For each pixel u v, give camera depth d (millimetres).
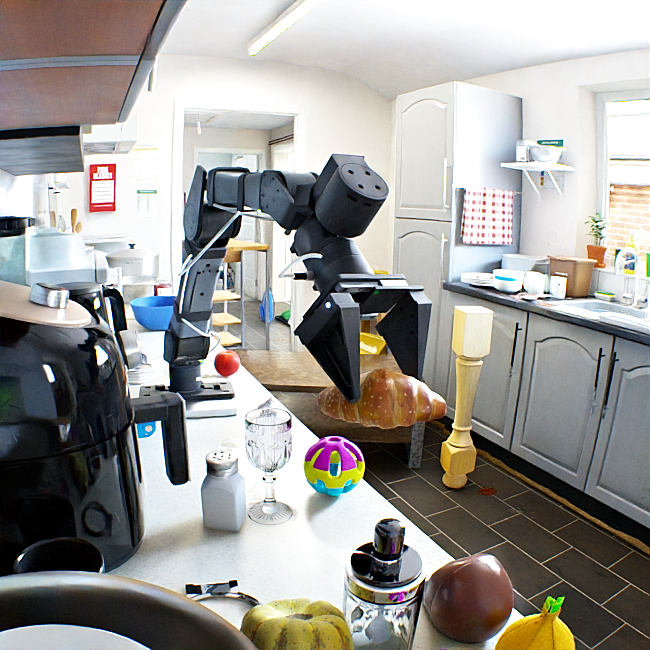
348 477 672
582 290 2497
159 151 3502
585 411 2012
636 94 2273
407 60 3355
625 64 2130
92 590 337
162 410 602
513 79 2894
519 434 2388
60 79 454
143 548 557
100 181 3332
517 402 2404
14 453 408
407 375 579
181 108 3485
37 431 418
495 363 2531
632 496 1766
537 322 2252
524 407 2353
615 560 1722
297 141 3935
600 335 1925
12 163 1071
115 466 486
